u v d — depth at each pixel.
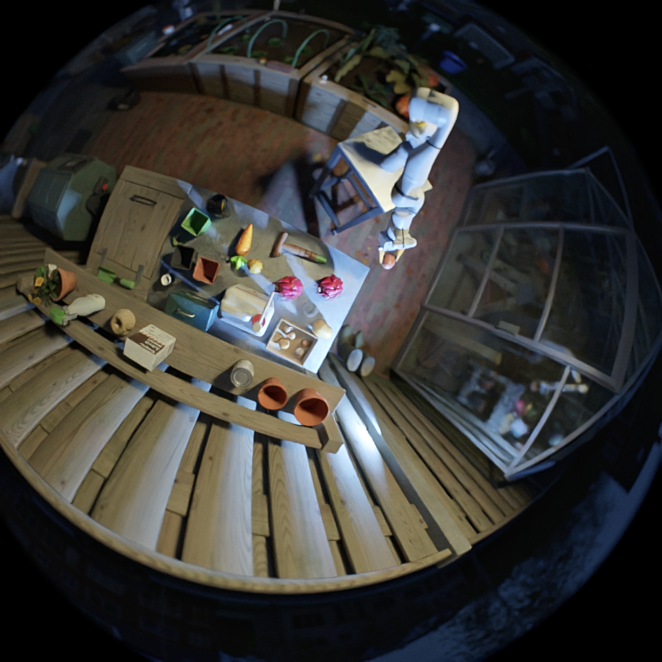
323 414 0.704
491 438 1.888
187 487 0.369
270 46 0.737
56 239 0.920
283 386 0.662
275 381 0.673
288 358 1.036
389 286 2.041
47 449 0.159
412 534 0.450
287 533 0.363
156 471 0.343
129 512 0.214
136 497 0.254
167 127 1.201
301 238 0.948
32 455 0.111
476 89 1.417
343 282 1.035
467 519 0.584
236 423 0.573
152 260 0.836
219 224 0.862
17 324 0.244
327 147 1.586
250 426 0.583
